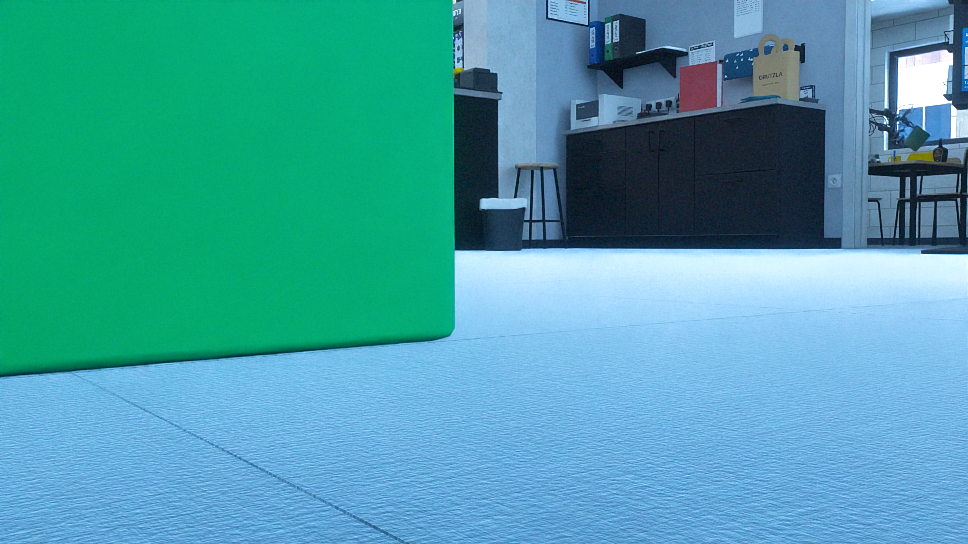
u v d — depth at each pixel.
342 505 0.174
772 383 0.321
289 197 0.408
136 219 0.369
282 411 0.271
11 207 0.342
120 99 0.364
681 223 5.955
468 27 6.770
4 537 0.157
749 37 6.062
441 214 0.458
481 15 6.633
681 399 0.289
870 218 10.678
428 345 0.443
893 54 10.497
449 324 0.463
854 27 5.439
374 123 0.433
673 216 6.009
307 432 0.241
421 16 0.447
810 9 5.689
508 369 0.358
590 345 0.440
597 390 0.307
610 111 6.587
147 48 0.369
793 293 0.869
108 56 0.361
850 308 0.675
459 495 0.180
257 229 0.399
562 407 0.276
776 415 0.262
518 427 0.246
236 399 0.293
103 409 0.277
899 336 0.477
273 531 0.159
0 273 0.340
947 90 3.304
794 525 0.161
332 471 0.200
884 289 0.934
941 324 0.545
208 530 0.160
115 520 0.166
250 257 0.398
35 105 0.345
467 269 1.673
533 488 0.185
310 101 0.413
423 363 0.377
